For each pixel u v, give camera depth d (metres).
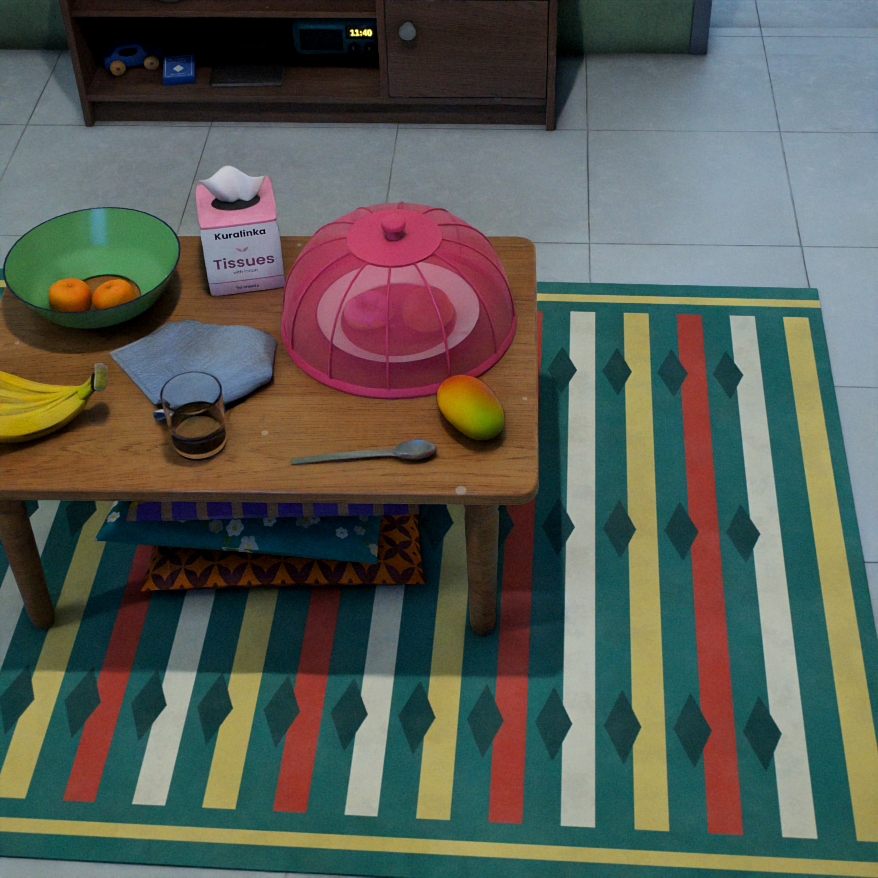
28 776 2.060
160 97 3.207
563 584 2.282
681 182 3.049
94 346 2.186
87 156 3.179
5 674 2.188
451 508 2.403
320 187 3.072
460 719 2.108
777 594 2.256
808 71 3.346
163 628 2.242
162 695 2.153
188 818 2.005
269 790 2.033
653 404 2.567
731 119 3.213
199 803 2.021
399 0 3.017
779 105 3.248
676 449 2.486
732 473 2.442
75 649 2.218
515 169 3.099
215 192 2.208
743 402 2.564
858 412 2.544
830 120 3.199
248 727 2.108
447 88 3.145
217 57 3.287
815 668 2.155
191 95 3.200
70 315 2.126
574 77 3.355
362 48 3.257
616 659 2.176
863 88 3.288
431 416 2.058
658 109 3.250
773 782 2.020
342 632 2.227
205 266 2.318
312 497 1.966
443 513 2.396
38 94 3.367
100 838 1.987
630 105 3.265
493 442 2.018
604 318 2.737
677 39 3.394
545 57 3.082
